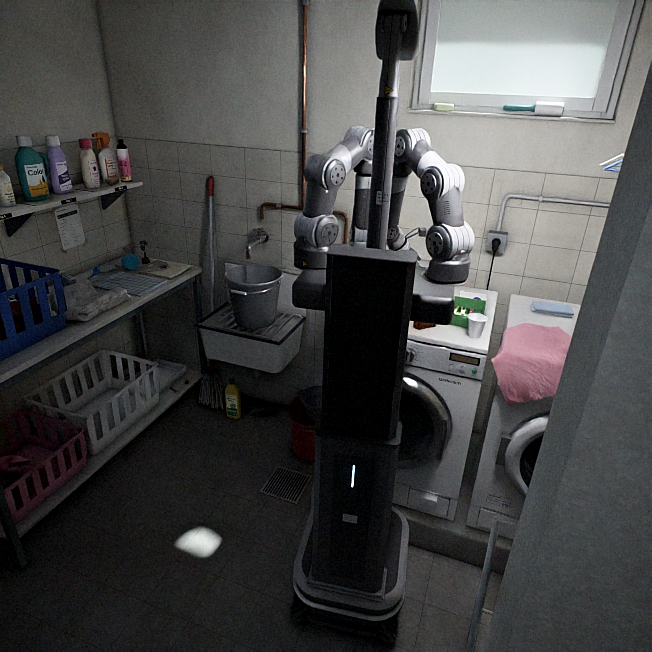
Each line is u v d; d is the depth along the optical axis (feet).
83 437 7.326
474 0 6.278
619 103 6.047
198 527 7.218
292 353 8.713
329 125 7.381
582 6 5.922
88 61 7.991
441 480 6.549
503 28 6.289
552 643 1.192
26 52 7.000
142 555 6.768
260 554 6.842
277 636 5.842
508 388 5.542
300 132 7.583
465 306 6.488
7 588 6.276
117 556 6.742
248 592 6.331
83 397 8.841
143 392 9.152
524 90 6.482
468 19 6.384
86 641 5.722
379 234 4.076
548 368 5.351
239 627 5.924
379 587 5.445
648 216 0.760
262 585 6.424
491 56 6.459
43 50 7.233
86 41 7.886
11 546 6.332
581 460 0.968
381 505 4.848
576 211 6.650
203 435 9.071
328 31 6.858
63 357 8.609
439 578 6.596
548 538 1.071
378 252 3.945
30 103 7.197
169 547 6.897
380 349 4.153
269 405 9.699
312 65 7.118
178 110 8.168
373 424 4.505
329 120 7.351
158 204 9.063
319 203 4.447
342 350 4.236
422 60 6.822
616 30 5.869
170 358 10.598
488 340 5.743
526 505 1.394
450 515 6.747
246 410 9.794
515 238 7.071
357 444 4.583
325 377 4.424
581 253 6.841
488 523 6.557
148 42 7.870
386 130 3.717
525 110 6.406
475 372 5.696
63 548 6.828
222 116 7.933
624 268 0.830
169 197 8.913
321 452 4.717
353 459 4.662
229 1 7.168
